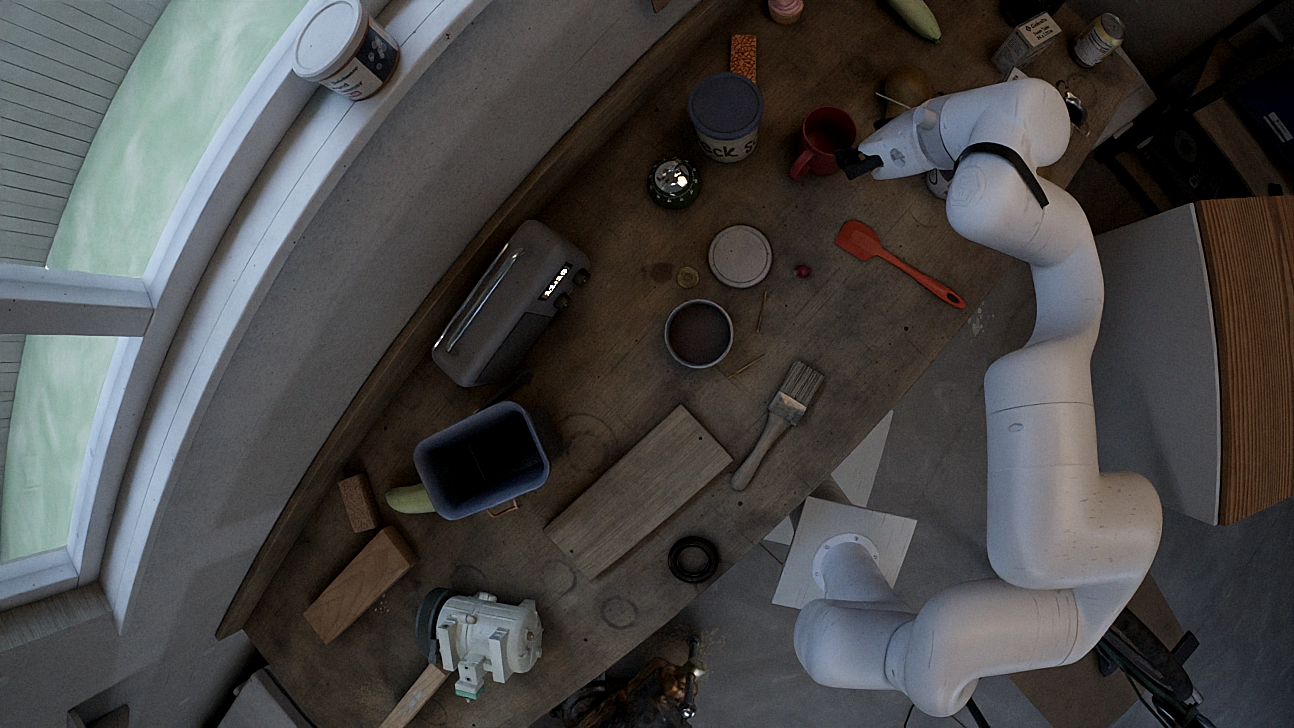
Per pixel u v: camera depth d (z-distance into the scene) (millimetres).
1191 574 1317
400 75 406
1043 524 259
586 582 844
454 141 582
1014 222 325
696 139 808
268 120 402
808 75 772
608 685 1721
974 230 344
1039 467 271
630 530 810
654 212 821
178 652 827
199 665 976
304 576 968
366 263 618
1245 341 690
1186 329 814
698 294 809
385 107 417
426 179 595
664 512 801
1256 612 1207
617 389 833
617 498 814
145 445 488
